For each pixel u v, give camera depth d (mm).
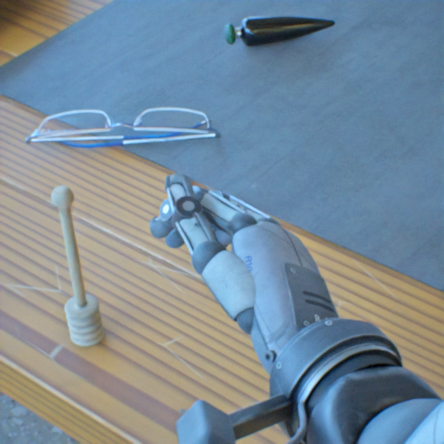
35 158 875
